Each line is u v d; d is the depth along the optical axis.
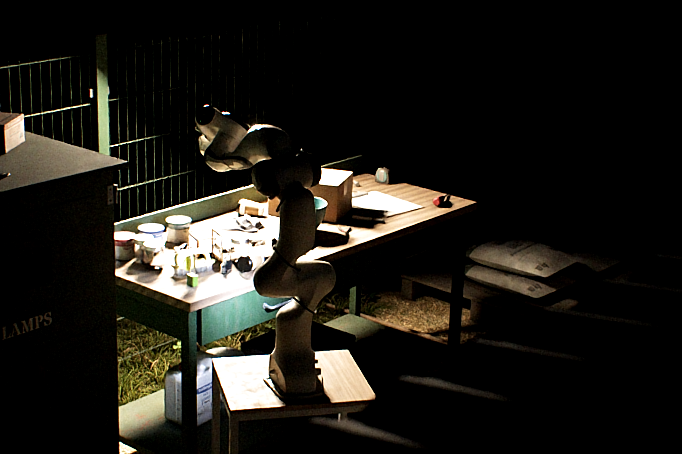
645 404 1.144
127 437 5.112
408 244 5.529
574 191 7.842
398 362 5.864
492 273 6.915
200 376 5.154
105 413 4.403
